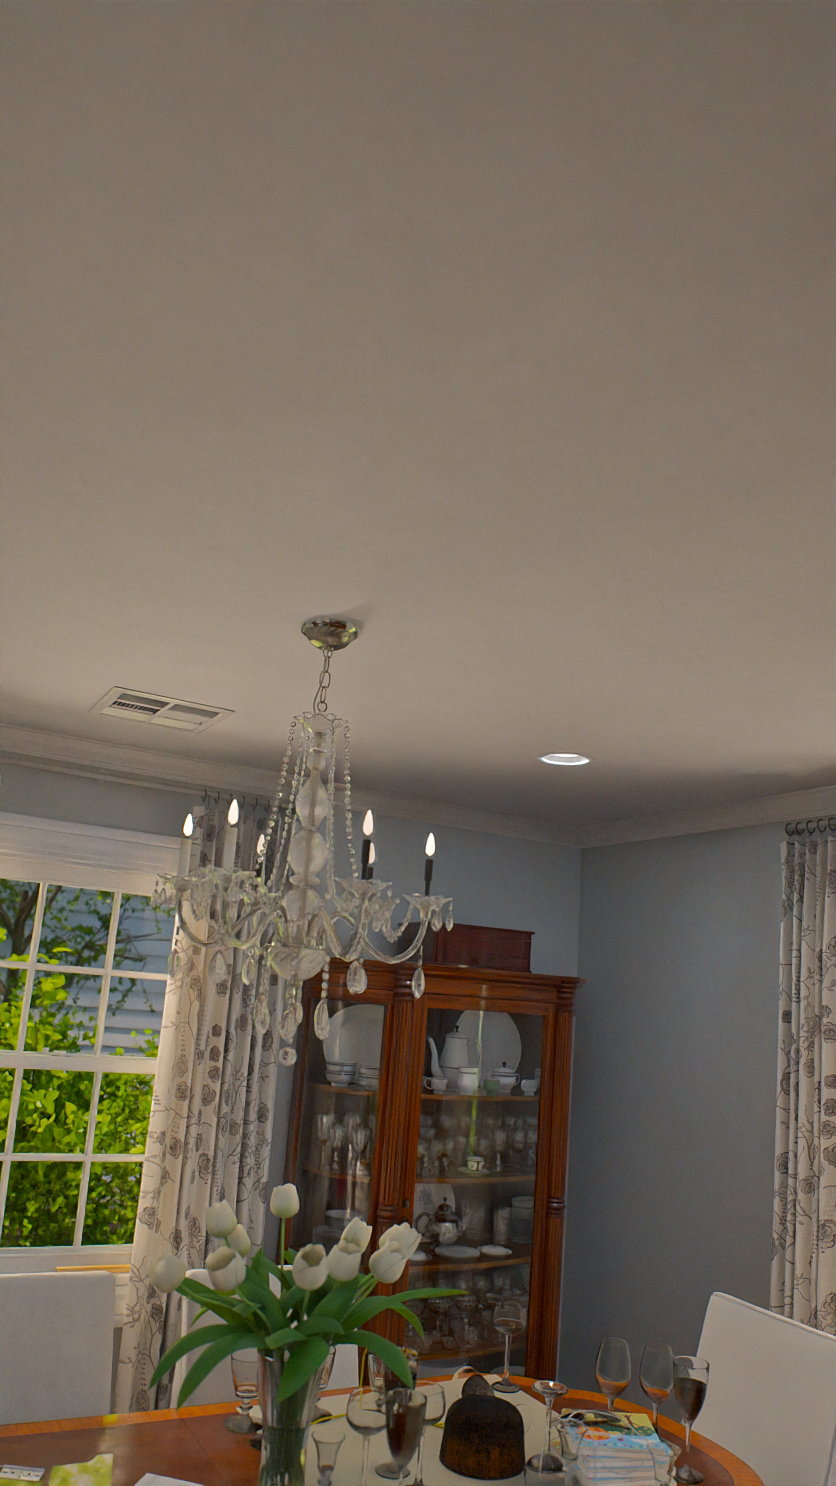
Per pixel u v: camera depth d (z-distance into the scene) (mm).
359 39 803
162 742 3416
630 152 896
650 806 3862
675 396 1264
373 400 1327
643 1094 3883
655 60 800
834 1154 2968
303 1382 1599
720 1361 2449
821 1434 2138
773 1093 3353
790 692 2384
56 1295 2284
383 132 896
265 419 1391
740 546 1659
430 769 3512
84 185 982
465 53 809
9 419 1434
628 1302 3736
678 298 1084
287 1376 1605
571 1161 4170
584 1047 4236
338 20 787
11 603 2187
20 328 1220
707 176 915
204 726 3126
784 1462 2176
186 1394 1594
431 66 824
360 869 3939
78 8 787
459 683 2517
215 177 963
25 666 2652
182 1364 2372
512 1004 3645
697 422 1316
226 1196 3332
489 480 1513
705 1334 2528
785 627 1989
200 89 862
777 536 1613
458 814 4164
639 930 4077
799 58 785
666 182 927
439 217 996
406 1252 1812
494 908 4215
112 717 3101
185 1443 1972
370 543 1761
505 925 4228
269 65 833
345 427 1397
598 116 861
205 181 969
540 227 998
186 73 846
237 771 3701
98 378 1318
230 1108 3410
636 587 1858
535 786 3659
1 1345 2182
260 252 1064
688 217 968
